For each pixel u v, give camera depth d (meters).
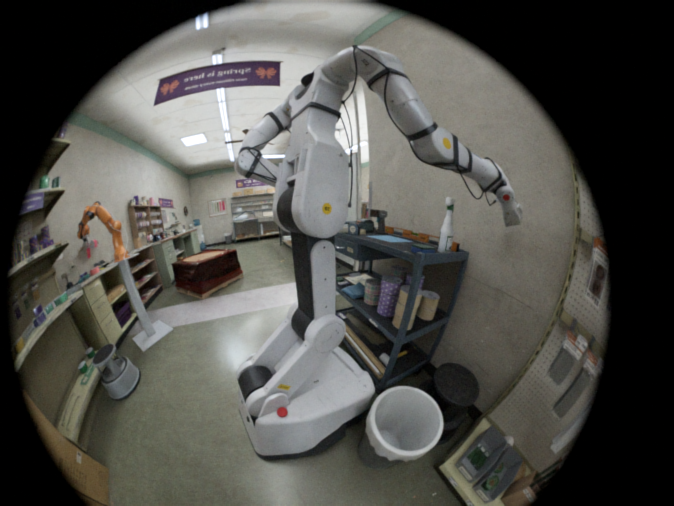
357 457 0.663
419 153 0.292
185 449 0.628
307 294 0.573
